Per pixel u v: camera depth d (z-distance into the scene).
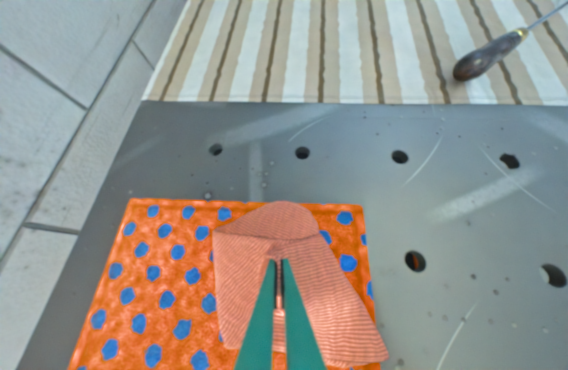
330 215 0.191
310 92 0.257
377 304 0.163
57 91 0.325
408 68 0.257
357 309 0.145
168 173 0.231
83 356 0.165
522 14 0.276
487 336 0.149
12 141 0.273
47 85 0.307
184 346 0.161
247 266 0.161
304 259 0.154
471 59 0.216
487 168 0.198
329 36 0.296
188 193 0.218
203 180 0.223
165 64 0.305
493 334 0.149
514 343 0.146
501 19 0.276
